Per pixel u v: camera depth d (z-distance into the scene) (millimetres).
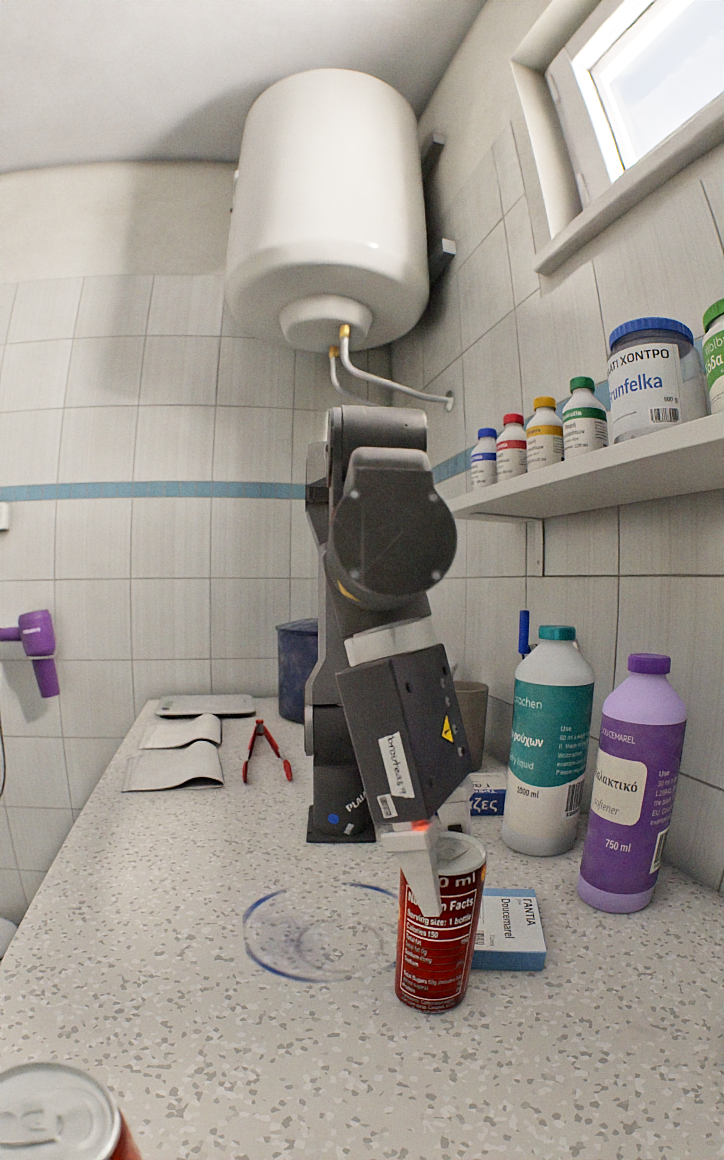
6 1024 222
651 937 326
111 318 1106
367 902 420
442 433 1003
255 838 541
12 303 1029
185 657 1230
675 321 332
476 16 580
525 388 699
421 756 260
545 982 298
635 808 360
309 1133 183
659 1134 150
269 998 293
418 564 225
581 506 562
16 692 1129
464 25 613
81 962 303
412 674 276
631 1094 183
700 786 411
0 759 1127
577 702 471
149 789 652
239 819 587
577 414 459
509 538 775
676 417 336
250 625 1263
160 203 1095
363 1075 227
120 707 1199
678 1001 248
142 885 424
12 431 1073
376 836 552
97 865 448
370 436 283
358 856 506
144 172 1068
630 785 363
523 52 515
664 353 333
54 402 1094
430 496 229
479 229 767
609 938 336
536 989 292
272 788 691
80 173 1019
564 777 477
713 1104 156
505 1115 188
